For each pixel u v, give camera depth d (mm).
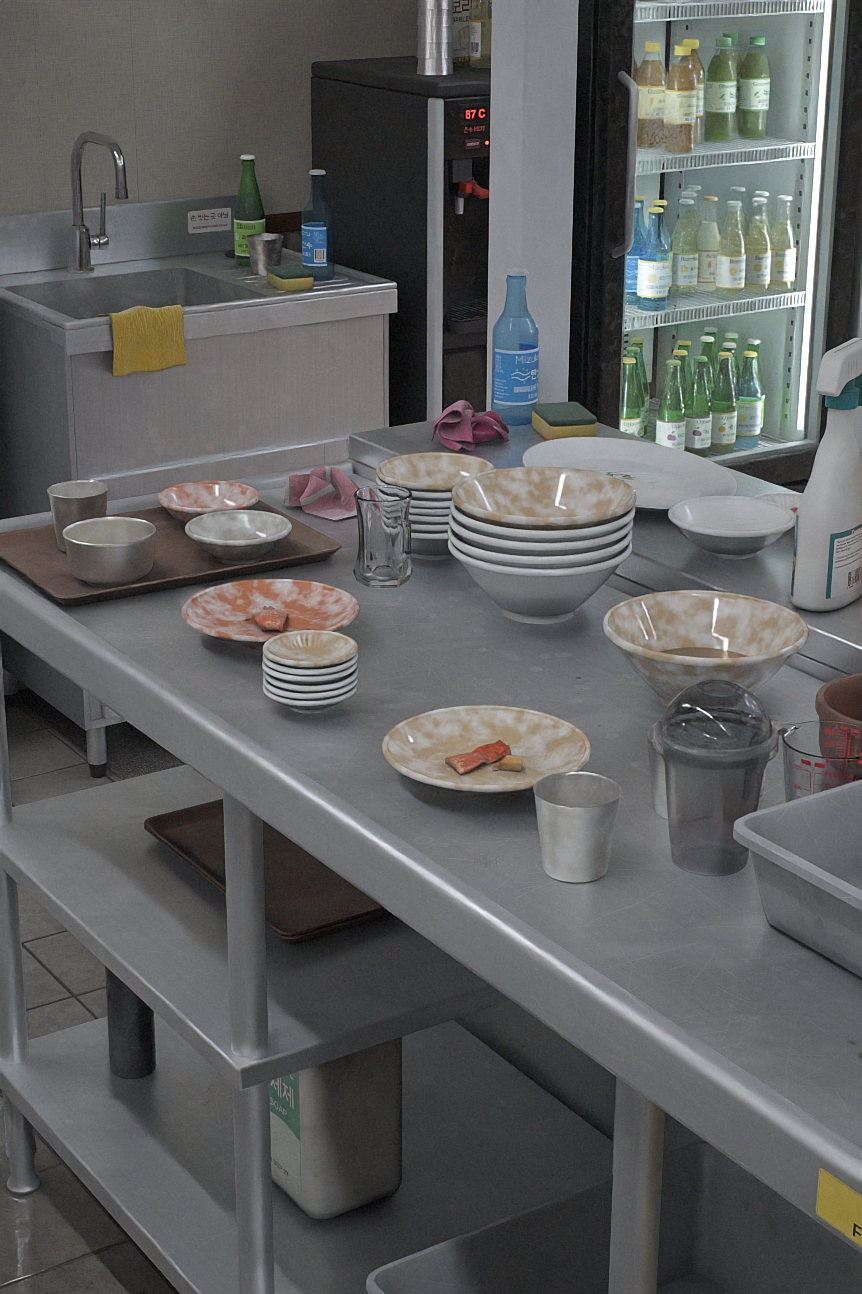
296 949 2415
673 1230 2391
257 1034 2197
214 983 2344
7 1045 2822
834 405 2196
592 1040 1591
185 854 2590
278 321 4025
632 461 2746
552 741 2011
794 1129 1414
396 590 2457
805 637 2084
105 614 2379
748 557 2412
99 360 3871
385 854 1801
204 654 2264
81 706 4076
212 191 4506
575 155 4259
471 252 4333
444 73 4139
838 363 2163
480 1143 2662
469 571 2335
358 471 2902
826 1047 1535
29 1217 2852
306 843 1916
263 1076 2203
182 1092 2767
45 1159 2978
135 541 2423
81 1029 2912
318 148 4409
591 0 4126
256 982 2176
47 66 4230
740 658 2029
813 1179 1404
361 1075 2459
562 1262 2309
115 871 2595
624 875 1788
